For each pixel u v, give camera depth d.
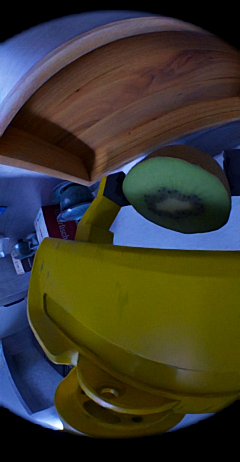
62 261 0.069
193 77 0.062
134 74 0.064
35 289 0.081
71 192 0.230
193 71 0.053
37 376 0.651
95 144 0.158
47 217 0.302
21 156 0.081
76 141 0.138
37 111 0.074
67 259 0.067
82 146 0.152
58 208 0.330
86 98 0.083
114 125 0.133
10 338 1.162
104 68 0.054
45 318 0.066
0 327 1.168
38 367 0.841
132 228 0.404
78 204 0.213
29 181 0.185
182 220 0.067
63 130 0.112
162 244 0.357
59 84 0.057
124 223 0.418
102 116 0.113
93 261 0.054
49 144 0.119
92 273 0.053
